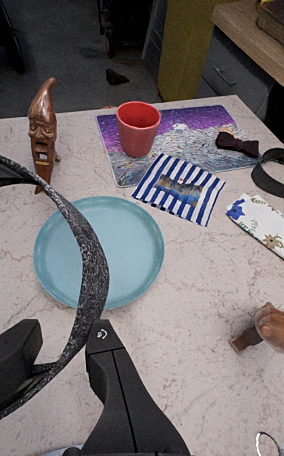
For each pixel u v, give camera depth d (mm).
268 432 352
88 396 351
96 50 2641
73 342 113
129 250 477
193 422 346
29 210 516
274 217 536
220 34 1050
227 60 1037
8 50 1986
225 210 564
